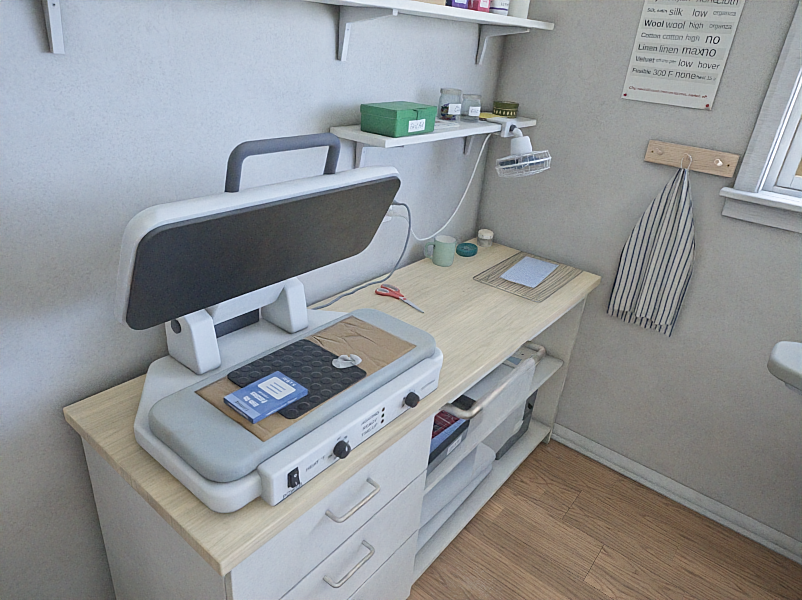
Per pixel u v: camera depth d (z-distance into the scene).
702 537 1.989
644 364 2.083
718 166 1.722
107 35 1.003
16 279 1.020
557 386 2.266
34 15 0.908
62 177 1.024
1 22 0.878
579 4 1.854
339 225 1.203
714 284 1.848
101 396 1.185
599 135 1.939
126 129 1.086
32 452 1.156
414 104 1.545
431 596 1.694
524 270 1.991
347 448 1.031
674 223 1.814
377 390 1.158
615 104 1.876
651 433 2.147
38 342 1.090
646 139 1.848
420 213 2.002
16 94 0.925
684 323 1.946
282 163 1.422
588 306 2.156
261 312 1.415
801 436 1.818
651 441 2.157
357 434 1.082
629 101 1.846
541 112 2.045
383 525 1.286
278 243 1.081
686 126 1.762
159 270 0.887
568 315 2.139
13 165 0.956
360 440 1.099
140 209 1.163
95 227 1.102
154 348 1.305
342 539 1.149
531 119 2.018
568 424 2.375
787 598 1.790
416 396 1.185
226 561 0.856
